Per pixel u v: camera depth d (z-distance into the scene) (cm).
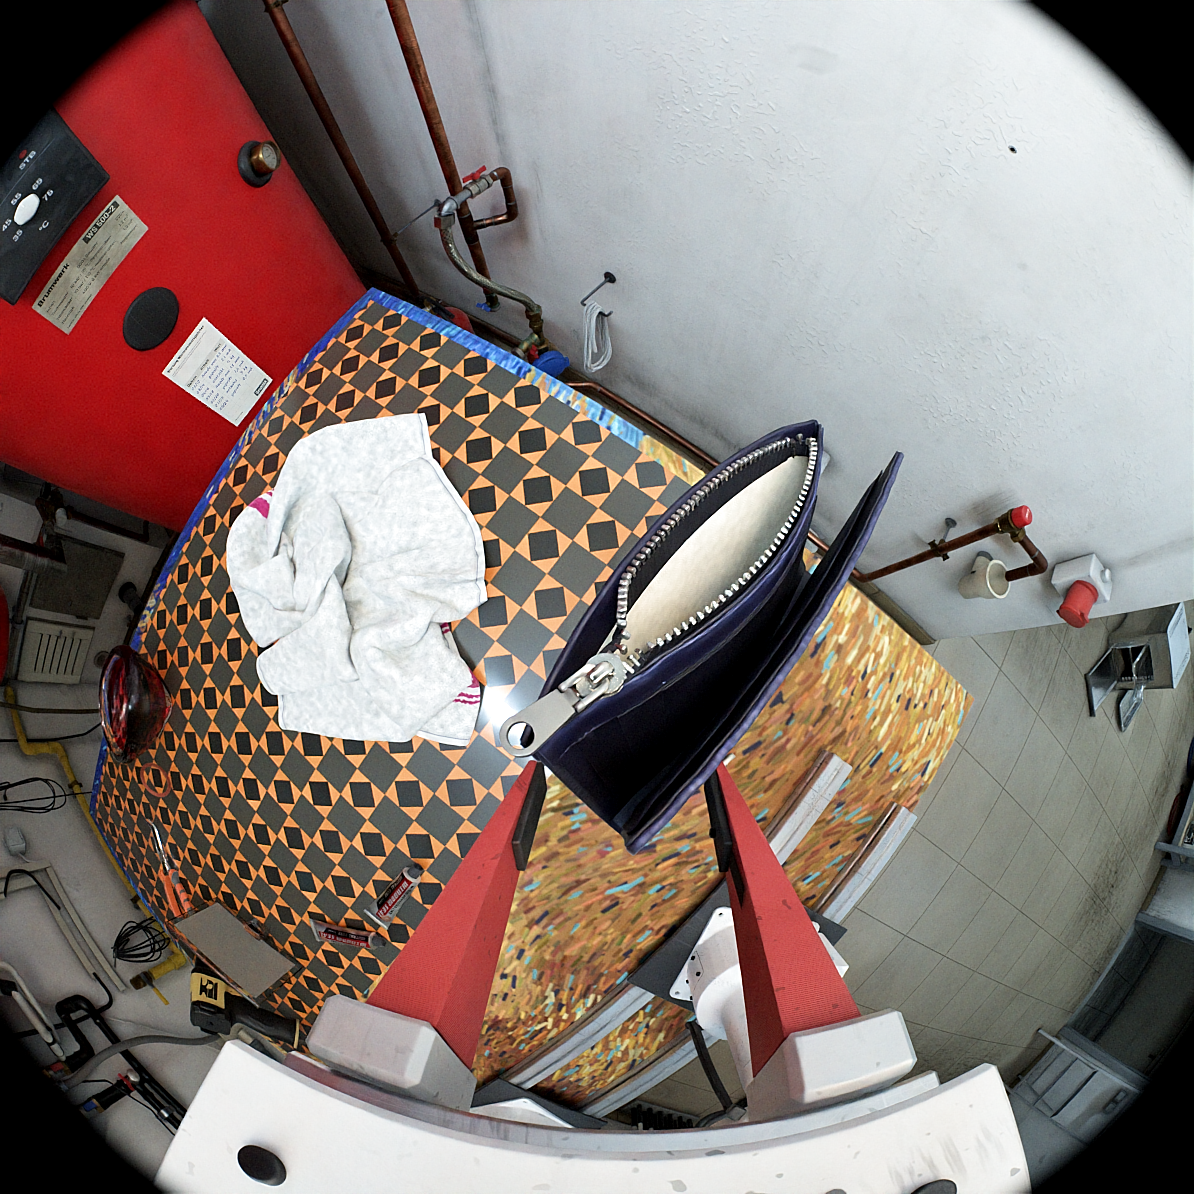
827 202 42.4
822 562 17.5
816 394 81.2
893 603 125.5
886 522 98.6
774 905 6.5
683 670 12.6
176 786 45.8
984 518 70.7
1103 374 28.7
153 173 17.2
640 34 27.6
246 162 30.2
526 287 110.3
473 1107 34.6
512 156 63.9
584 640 12.3
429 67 42.2
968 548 81.2
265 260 45.7
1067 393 36.5
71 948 30.2
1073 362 32.1
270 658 43.2
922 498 81.9
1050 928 105.2
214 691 47.6
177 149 17.8
